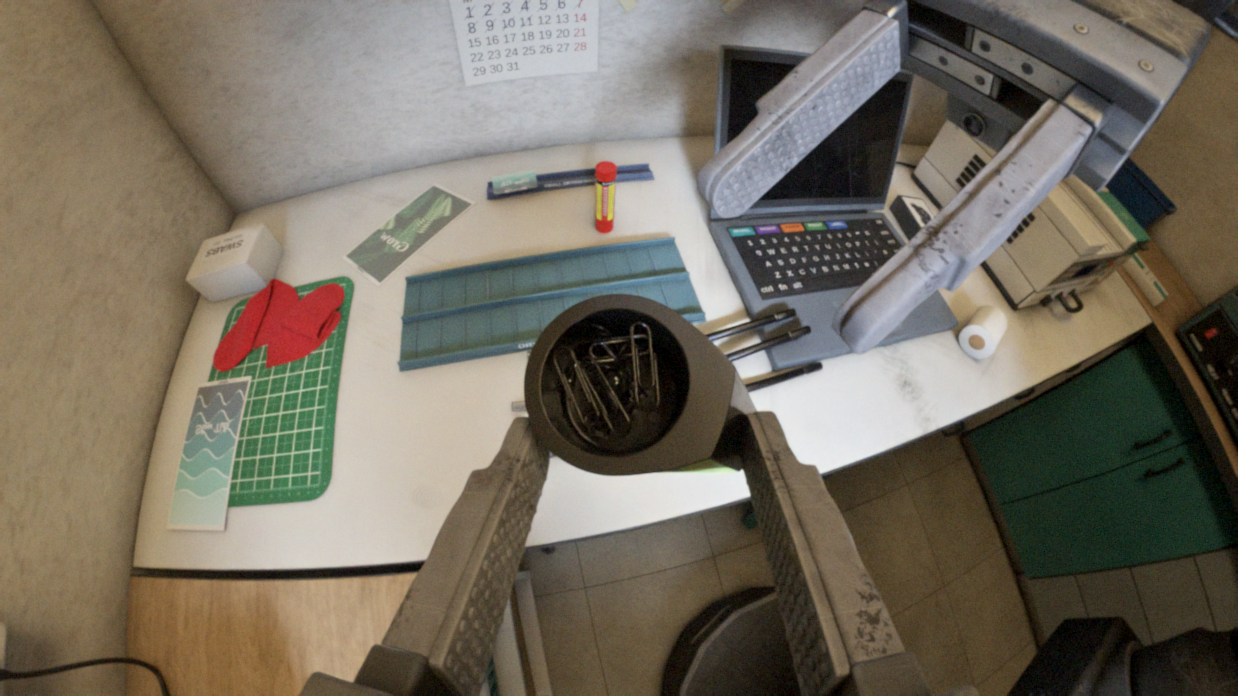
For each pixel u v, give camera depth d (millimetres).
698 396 117
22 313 182
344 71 438
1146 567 556
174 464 330
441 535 92
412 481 358
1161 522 537
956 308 512
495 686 631
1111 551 670
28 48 141
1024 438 1004
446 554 86
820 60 113
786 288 480
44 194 201
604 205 493
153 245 370
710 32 516
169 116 371
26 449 172
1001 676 858
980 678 866
